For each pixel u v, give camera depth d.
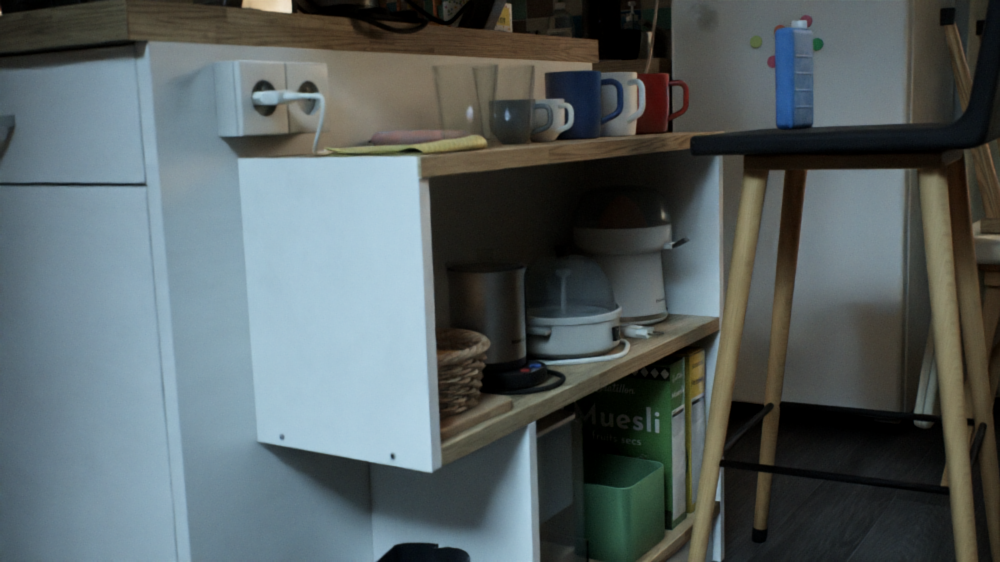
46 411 1.281
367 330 1.146
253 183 1.204
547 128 1.410
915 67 2.420
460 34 1.565
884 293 2.441
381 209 1.113
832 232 2.483
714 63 2.573
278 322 1.214
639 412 1.729
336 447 1.195
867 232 2.441
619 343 1.624
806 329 2.548
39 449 1.299
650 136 1.580
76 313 1.223
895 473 2.288
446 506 1.375
